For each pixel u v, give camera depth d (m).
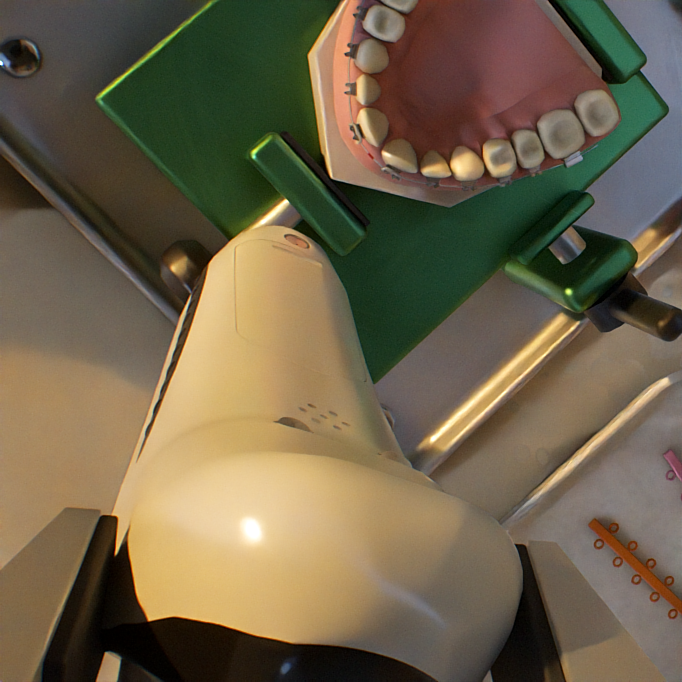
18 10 0.327
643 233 0.391
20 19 0.327
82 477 0.350
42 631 0.125
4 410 0.341
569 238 0.323
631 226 0.390
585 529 0.398
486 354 0.380
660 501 0.406
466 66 0.303
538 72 0.306
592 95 0.294
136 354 0.350
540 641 0.142
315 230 0.302
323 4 0.304
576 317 0.381
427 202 0.319
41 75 0.330
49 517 0.348
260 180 0.305
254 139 0.303
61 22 0.330
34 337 0.341
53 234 0.339
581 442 0.397
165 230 0.345
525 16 0.306
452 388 0.378
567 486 0.393
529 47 0.307
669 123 0.390
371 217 0.315
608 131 0.298
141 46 0.337
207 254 0.292
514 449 0.390
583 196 0.320
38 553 0.139
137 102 0.294
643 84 0.334
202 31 0.296
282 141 0.295
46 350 0.342
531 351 0.382
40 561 0.137
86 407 0.348
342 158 0.297
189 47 0.296
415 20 0.289
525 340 0.383
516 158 0.292
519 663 0.150
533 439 0.392
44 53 0.330
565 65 0.307
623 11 0.380
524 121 0.295
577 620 0.146
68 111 0.334
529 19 0.306
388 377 0.371
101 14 0.333
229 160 0.302
